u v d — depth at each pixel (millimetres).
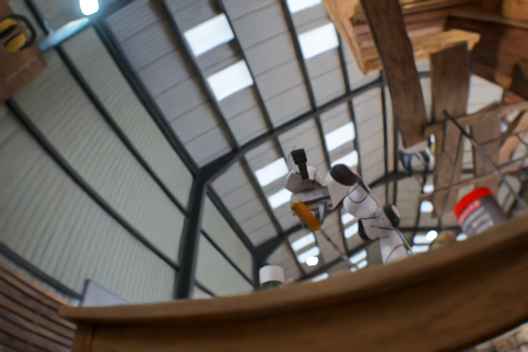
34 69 863
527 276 204
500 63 2145
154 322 328
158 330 333
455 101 2600
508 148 3158
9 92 734
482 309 210
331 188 886
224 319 309
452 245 239
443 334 214
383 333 242
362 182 958
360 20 2839
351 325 261
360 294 268
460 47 2130
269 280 608
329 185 890
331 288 263
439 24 2892
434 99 2608
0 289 1439
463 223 338
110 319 334
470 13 2219
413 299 252
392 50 2232
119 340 338
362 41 3180
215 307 292
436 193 3708
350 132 11622
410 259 250
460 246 234
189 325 325
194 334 314
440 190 3680
